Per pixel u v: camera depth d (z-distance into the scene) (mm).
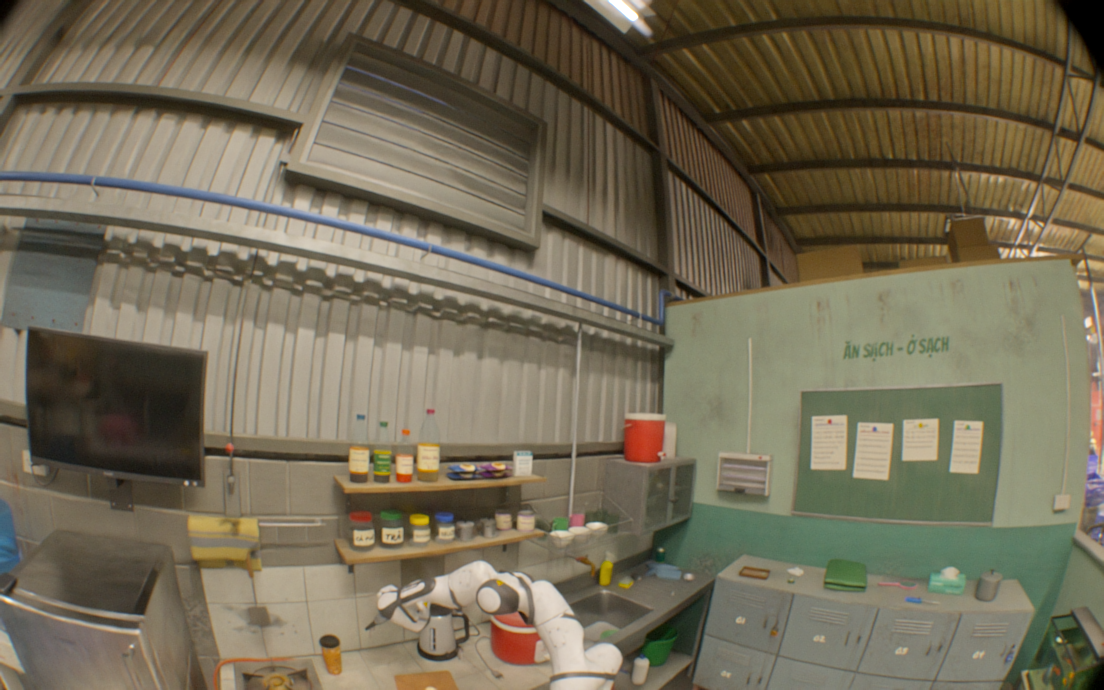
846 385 1701
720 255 3777
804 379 1904
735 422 2221
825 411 1776
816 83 2669
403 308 1591
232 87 1021
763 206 5369
